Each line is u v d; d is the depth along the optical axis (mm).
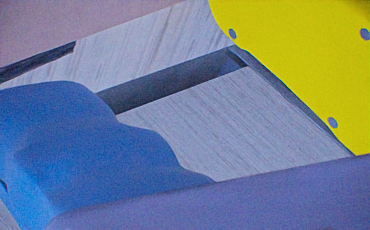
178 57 452
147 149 158
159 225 102
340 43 378
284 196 108
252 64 2439
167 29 430
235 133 2237
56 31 234
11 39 225
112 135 161
